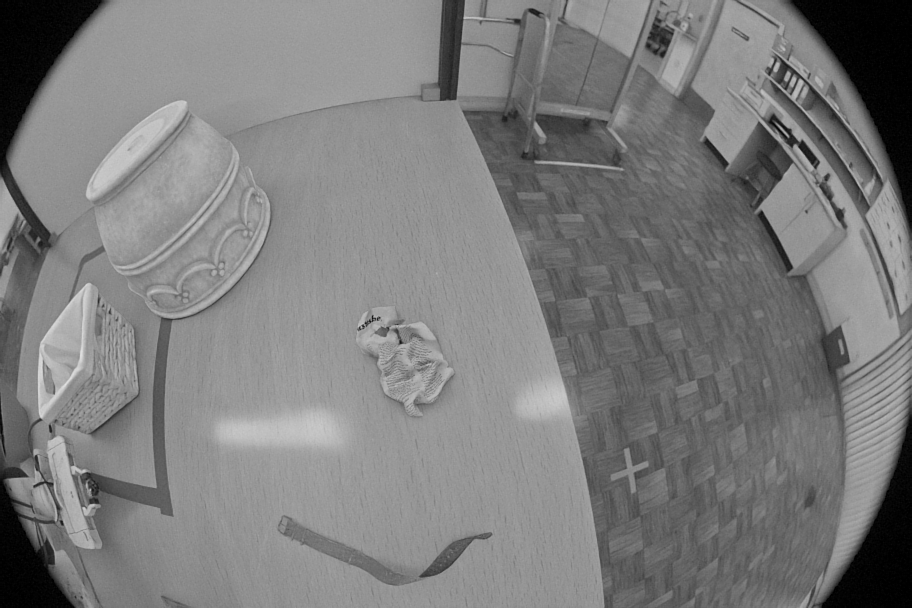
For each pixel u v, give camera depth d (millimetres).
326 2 375
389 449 348
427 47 540
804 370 1181
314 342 395
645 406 1089
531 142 1708
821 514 676
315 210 487
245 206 390
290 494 315
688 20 1676
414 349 384
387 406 368
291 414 355
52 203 364
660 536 863
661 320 1252
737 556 750
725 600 634
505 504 327
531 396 382
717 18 1249
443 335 409
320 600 258
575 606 265
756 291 1396
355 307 419
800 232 1280
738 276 1425
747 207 1788
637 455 1009
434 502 325
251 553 273
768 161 1457
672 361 1173
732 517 855
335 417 359
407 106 636
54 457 163
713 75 1944
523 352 405
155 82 351
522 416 371
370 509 317
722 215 1656
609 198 1550
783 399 1098
